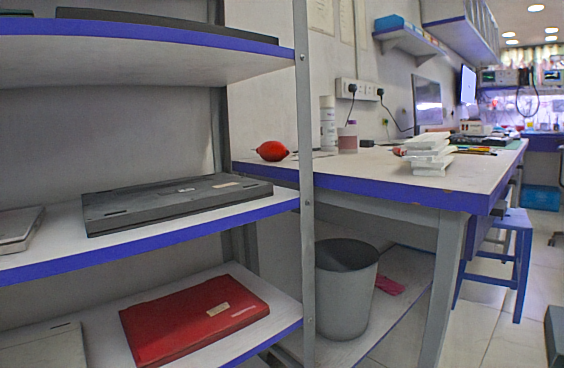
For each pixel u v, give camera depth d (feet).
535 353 2.400
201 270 2.474
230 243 2.658
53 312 1.612
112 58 1.186
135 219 1.173
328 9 3.364
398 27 3.725
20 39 0.729
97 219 1.060
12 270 0.726
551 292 3.409
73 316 1.659
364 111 4.067
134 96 1.970
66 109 1.648
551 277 3.793
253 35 1.464
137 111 1.997
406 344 3.060
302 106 1.609
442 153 1.526
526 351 2.476
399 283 3.638
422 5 5.337
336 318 2.578
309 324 1.832
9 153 1.410
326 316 2.623
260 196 1.652
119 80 1.711
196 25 1.239
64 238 1.026
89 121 1.765
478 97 8.283
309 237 1.744
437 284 1.278
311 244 1.763
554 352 2.142
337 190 1.746
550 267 4.098
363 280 2.497
